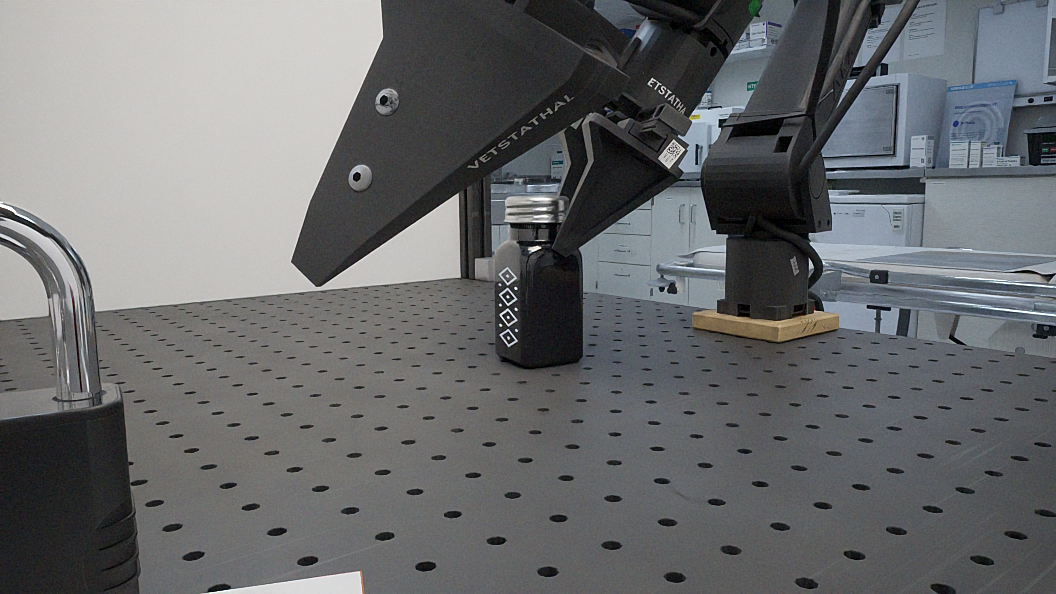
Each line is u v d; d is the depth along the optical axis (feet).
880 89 12.302
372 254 2.888
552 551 0.754
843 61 1.788
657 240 16.100
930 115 12.629
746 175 1.740
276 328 2.016
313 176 2.713
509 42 0.518
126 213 2.352
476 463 1.000
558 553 0.750
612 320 2.085
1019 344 6.090
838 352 1.650
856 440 1.075
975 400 1.270
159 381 1.457
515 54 0.515
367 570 0.720
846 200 12.349
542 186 12.569
